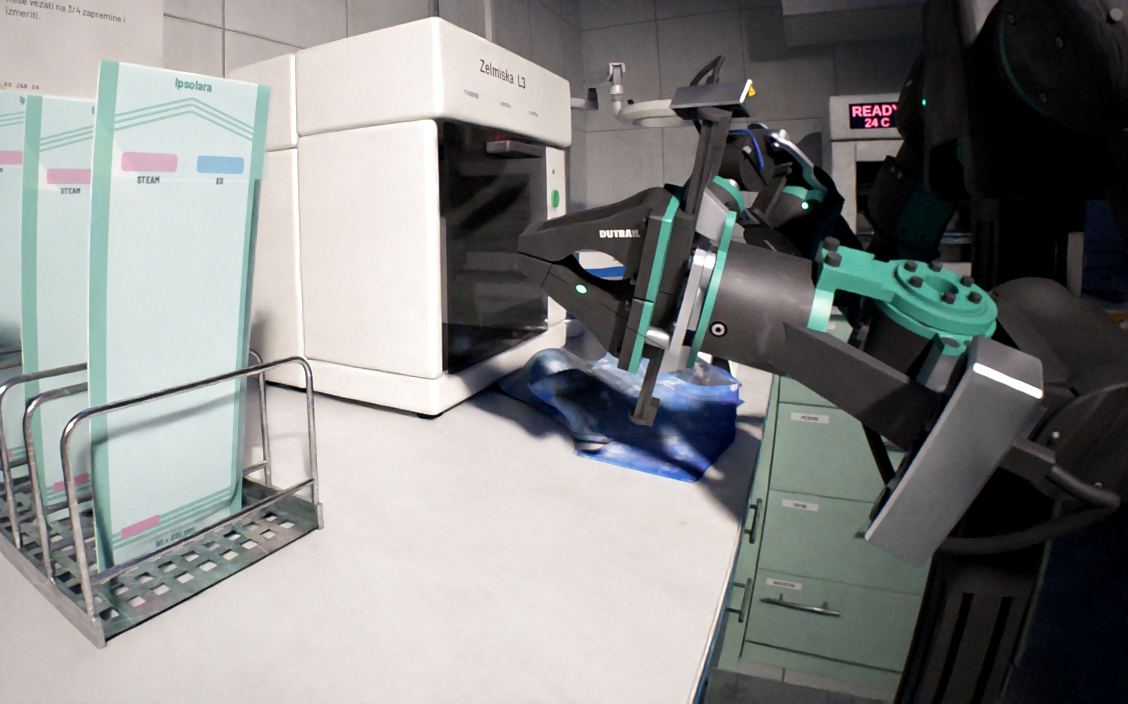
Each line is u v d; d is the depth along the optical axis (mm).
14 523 261
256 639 229
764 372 577
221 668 210
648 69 1733
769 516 1121
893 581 962
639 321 278
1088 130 212
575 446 428
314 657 218
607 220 278
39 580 248
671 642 210
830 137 1072
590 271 1507
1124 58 175
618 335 298
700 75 559
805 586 1072
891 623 959
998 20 274
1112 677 666
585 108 1342
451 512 340
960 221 1168
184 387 255
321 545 307
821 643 1046
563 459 406
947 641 341
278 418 518
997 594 321
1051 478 143
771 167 538
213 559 285
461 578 271
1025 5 220
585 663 205
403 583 270
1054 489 182
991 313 193
